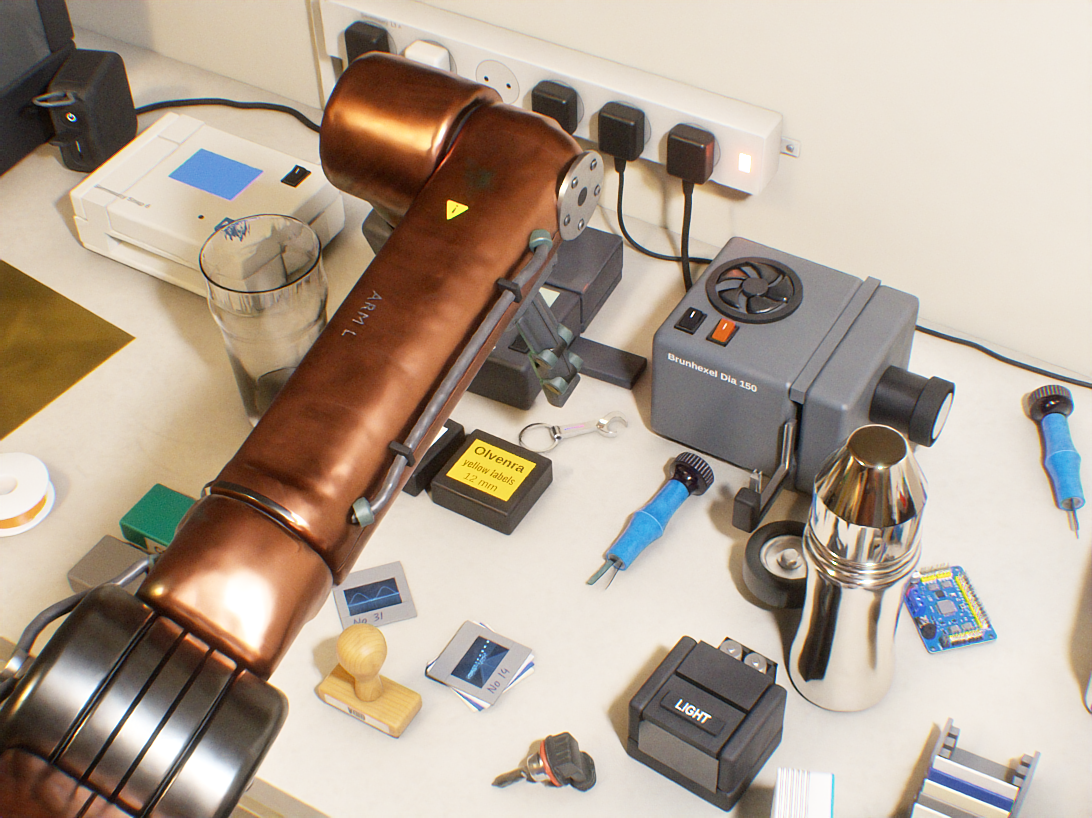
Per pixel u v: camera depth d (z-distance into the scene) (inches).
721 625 43.59
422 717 41.88
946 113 46.34
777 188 51.38
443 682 42.30
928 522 45.80
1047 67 43.73
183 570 27.19
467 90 32.84
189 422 49.34
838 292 46.26
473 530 46.11
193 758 24.93
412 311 30.37
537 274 32.37
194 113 60.22
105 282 53.87
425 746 41.28
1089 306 48.01
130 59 62.80
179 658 25.75
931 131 47.00
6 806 22.86
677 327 45.37
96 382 50.65
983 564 44.72
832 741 41.02
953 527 45.65
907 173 48.39
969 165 47.06
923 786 37.89
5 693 25.77
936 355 50.35
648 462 47.67
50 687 24.62
